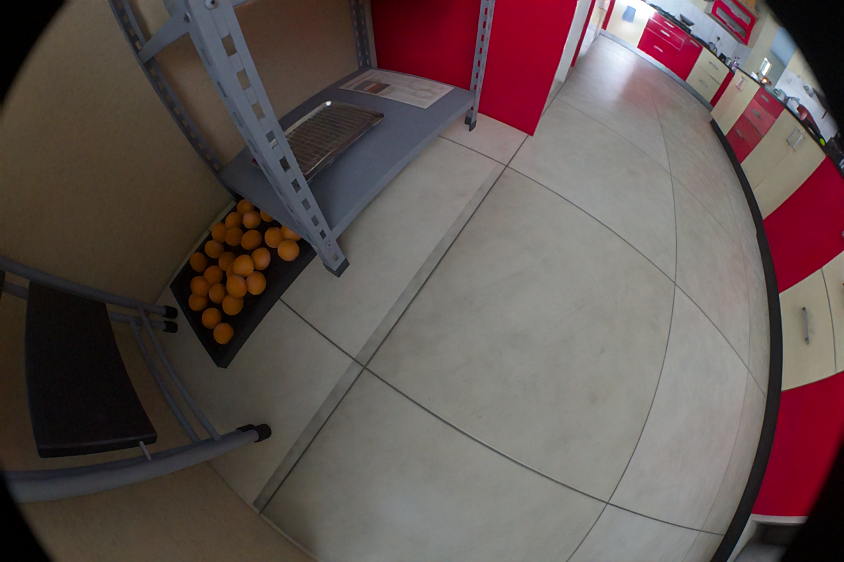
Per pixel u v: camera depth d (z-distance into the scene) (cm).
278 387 43.9
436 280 51.2
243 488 35.8
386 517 35.4
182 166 41.8
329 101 54.4
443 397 43.4
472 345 46.6
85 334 17.2
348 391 43.9
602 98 85.5
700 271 51.6
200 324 47.5
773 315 40.1
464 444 40.3
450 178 60.8
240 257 45.4
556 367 44.6
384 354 46.3
